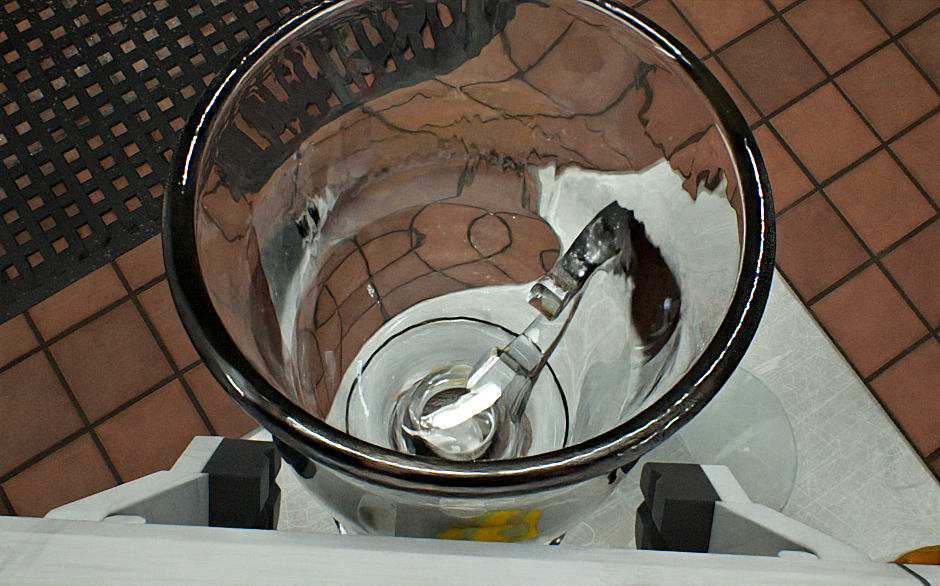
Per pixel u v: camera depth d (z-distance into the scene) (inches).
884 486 19.96
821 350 20.73
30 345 54.88
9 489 52.57
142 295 56.10
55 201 57.05
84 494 52.72
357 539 4.19
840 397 20.45
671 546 5.69
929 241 60.01
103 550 3.90
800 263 59.09
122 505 4.92
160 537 4.05
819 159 61.20
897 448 20.21
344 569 3.89
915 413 56.78
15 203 56.87
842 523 19.69
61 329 55.25
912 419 56.66
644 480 6.19
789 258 59.14
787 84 62.61
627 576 4.00
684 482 5.85
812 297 58.55
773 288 21.07
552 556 4.14
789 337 20.77
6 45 59.77
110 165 58.29
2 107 58.59
